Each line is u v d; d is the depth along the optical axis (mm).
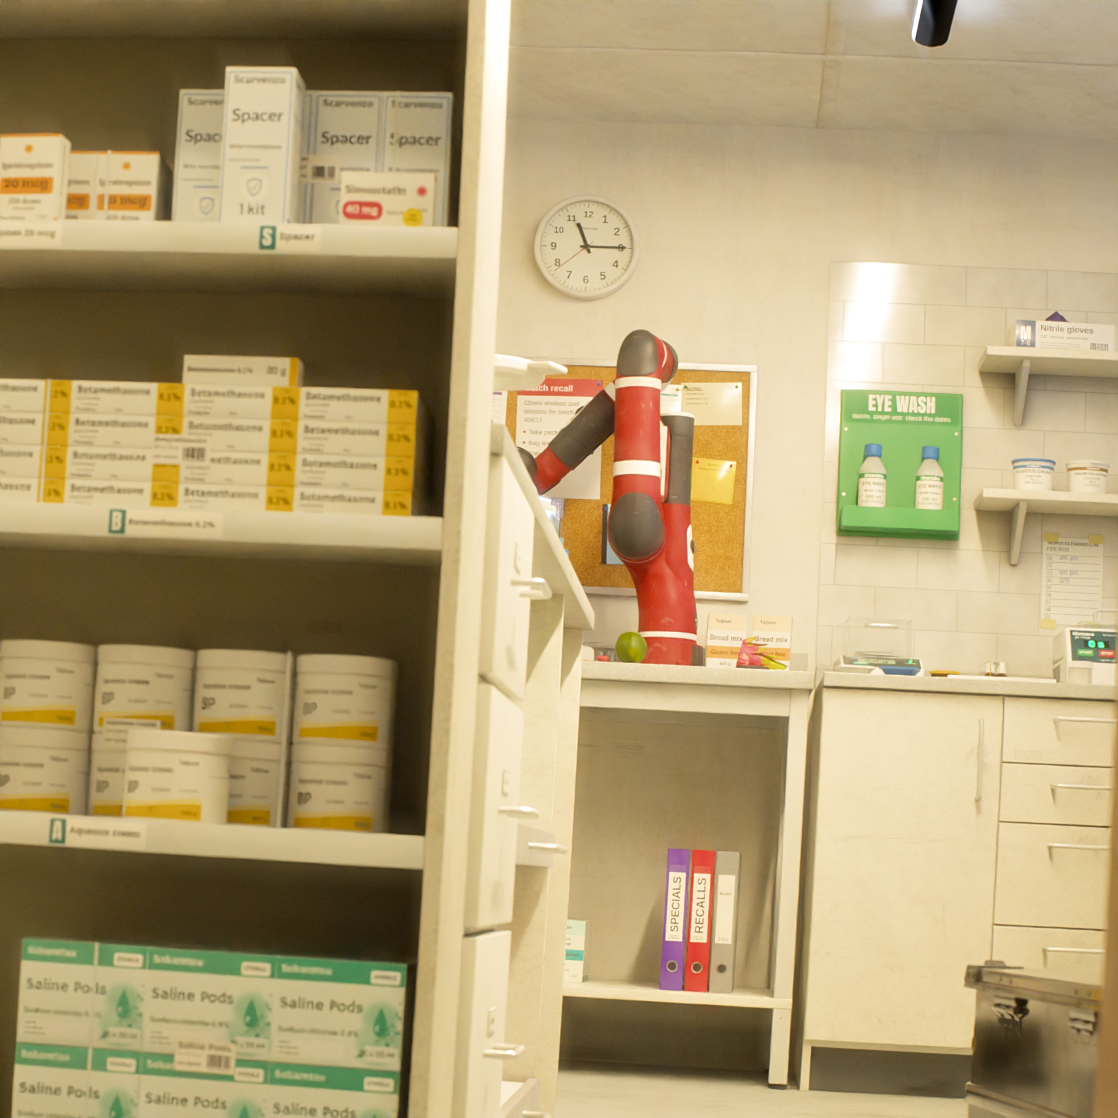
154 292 2959
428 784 2856
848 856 5830
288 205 2712
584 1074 6025
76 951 2686
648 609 6197
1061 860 5739
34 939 2695
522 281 6681
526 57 6187
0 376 2985
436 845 2610
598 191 6663
